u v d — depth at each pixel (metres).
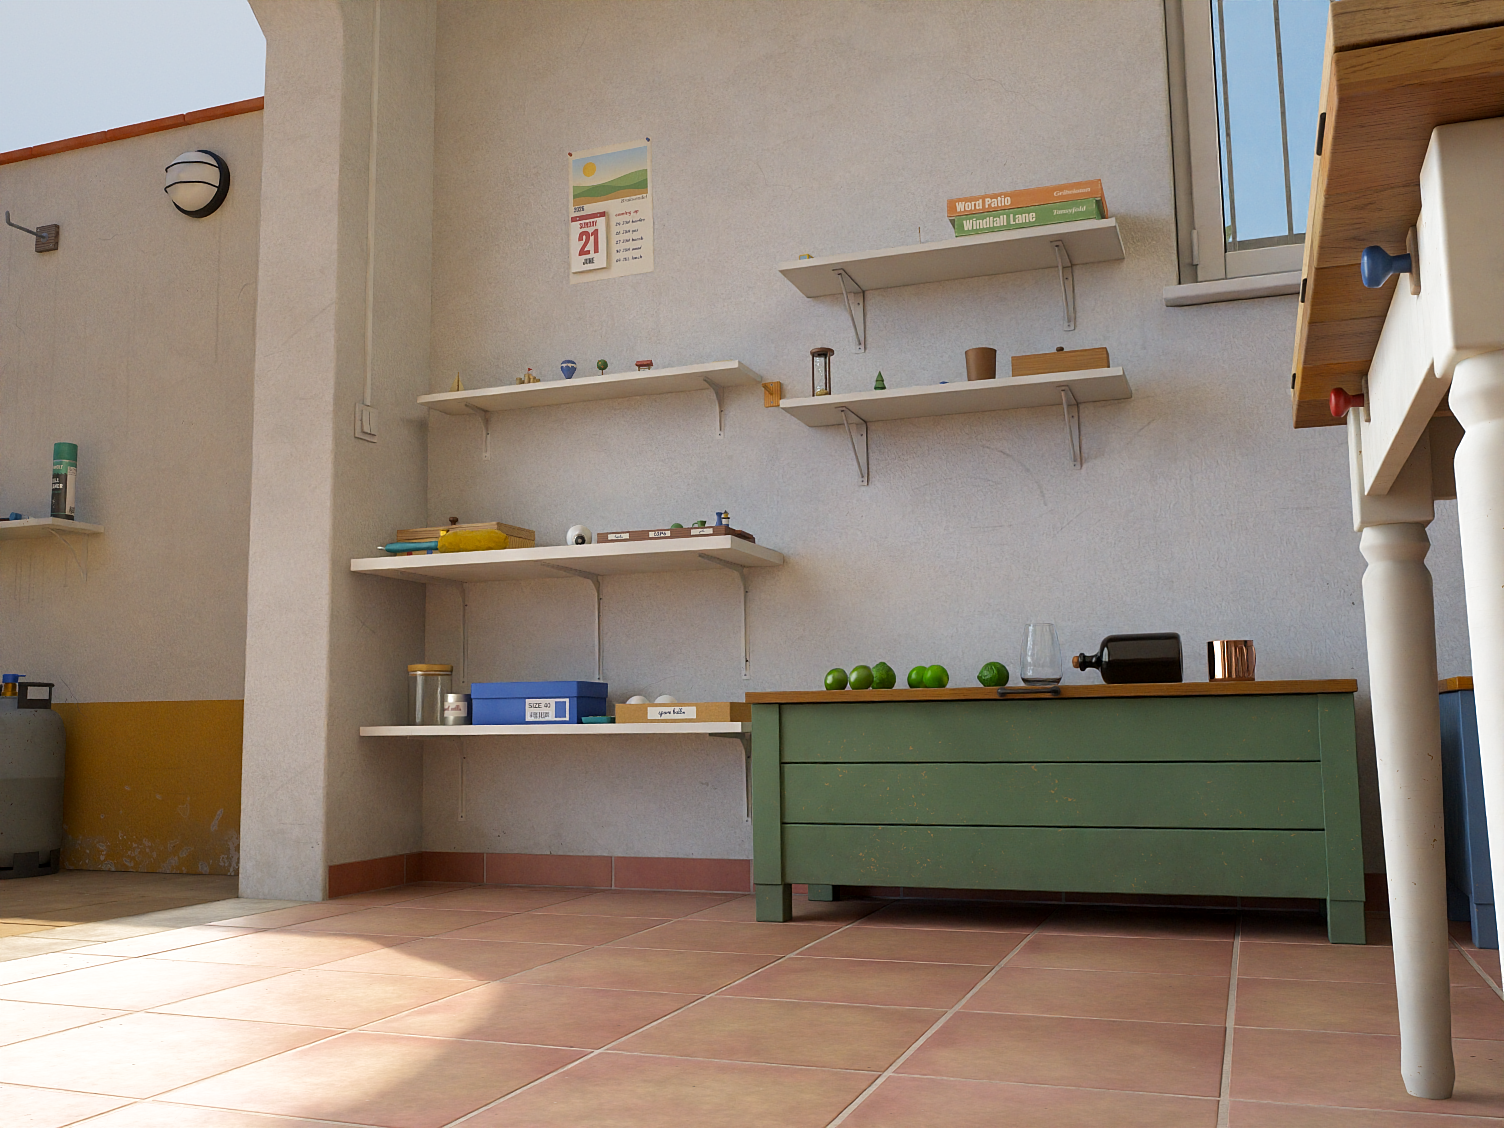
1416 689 1.422
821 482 3.240
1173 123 3.123
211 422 3.907
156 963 2.299
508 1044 1.687
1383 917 2.668
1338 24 0.756
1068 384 2.875
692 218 3.434
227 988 2.073
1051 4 3.166
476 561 3.142
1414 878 1.408
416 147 3.657
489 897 3.174
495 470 3.558
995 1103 1.399
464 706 3.252
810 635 3.209
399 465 3.510
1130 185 3.057
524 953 2.374
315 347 3.307
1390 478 1.349
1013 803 2.581
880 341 3.225
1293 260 2.978
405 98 3.619
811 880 2.703
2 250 4.279
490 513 3.549
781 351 3.311
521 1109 1.397
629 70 3.545
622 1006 1.911
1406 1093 1.409
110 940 2.560
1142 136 3.059
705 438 3.357
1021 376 2.876
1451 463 1.469
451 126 3.723
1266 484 2.889
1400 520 1.440
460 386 3.520
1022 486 3.071
